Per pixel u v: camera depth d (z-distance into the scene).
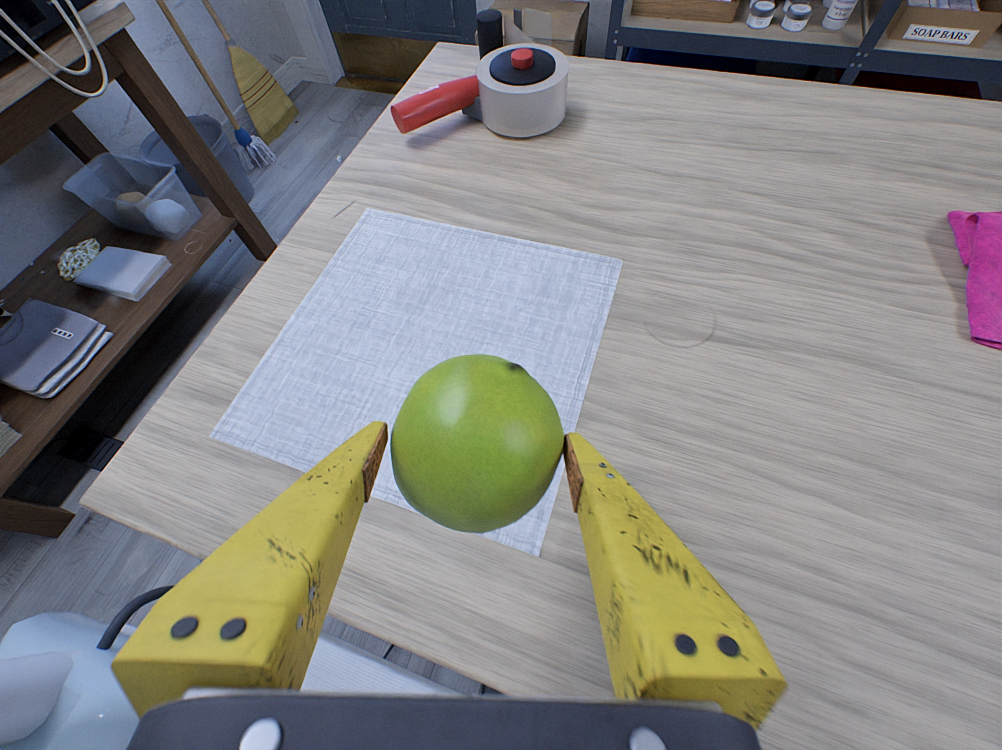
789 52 1.225
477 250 0.422
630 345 0.360
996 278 0.355
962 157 0.442
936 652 0.249
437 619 0.273
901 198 0.420
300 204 1.848
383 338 0.379
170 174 1.630
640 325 0.369
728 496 0.297
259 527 0.109
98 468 1.289
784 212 0.421
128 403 1.424
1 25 0.846
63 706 0.216
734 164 0.459
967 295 0.357
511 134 0.497
